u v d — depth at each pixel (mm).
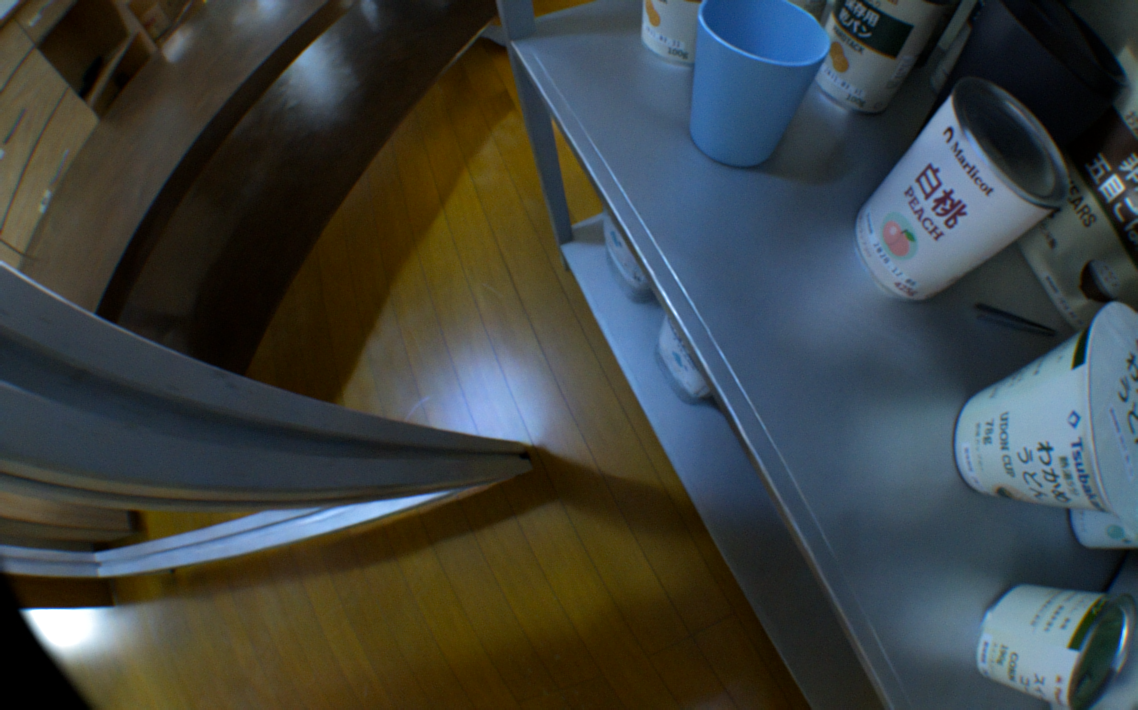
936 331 207
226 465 91
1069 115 132
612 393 650
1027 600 111
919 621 135
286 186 638
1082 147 162
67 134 469
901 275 201
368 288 726
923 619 136
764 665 446
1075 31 117
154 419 74
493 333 692
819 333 209
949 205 152
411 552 527
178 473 69
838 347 206
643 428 626
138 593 361
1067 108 130
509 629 481
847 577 153
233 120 374
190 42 458
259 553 488
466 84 963
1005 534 149
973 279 222
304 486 127
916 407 189
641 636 480
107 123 389
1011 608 115
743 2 209
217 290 546
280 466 119
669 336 430
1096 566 120
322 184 636
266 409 126
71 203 307
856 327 210
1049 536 142
